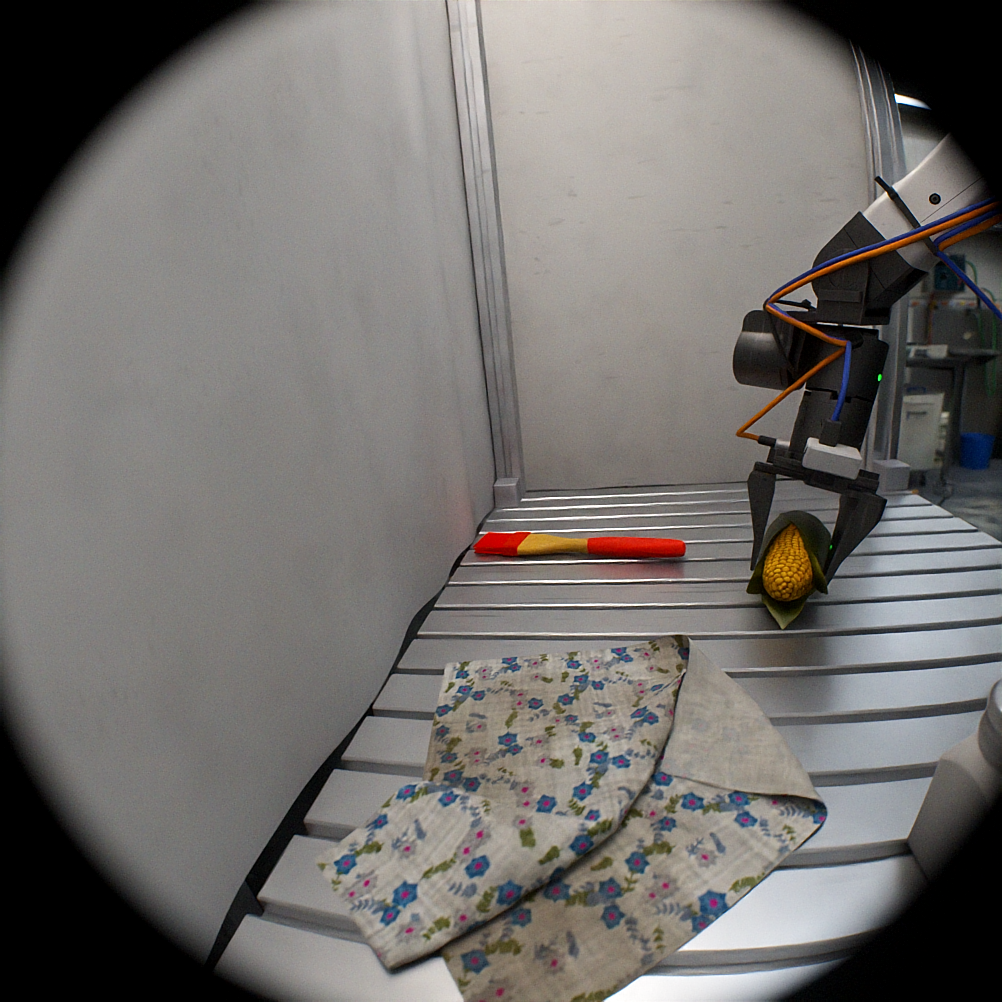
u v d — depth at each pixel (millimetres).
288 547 265
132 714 166
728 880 195
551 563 540
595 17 591
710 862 205
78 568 150
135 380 177
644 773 248
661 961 172
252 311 239
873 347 359
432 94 536
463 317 640
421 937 178
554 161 659
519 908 195
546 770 264
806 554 385
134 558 175
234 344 229
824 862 204
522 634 409
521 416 785
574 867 211
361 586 336
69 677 140
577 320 721
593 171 660
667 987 156
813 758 253
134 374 177
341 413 322
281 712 256
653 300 699
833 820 215
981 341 3354
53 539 141
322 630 291
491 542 582
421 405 471
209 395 216
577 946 177
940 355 2903
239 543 233
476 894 193
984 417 3519
